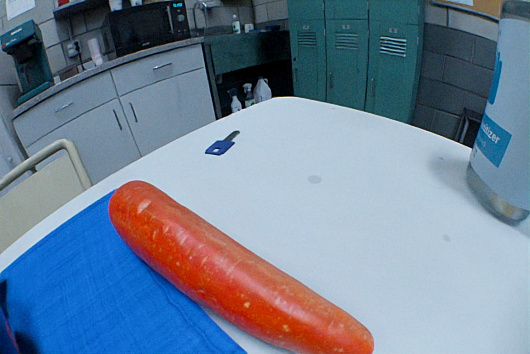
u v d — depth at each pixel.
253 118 0.272
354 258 0.102
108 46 0.929
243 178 0.170
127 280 0.101
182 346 0.072
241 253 0.078
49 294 0.086
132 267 0.108
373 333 0.069
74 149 0.303
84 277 0.100
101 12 0.928
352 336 0.053
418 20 0.716
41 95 0.579
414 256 0.094
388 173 0.154
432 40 0.925
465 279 0.073
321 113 0.266
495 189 0.091
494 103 0.083
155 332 0.077
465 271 0.076
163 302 0.091
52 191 0.280
